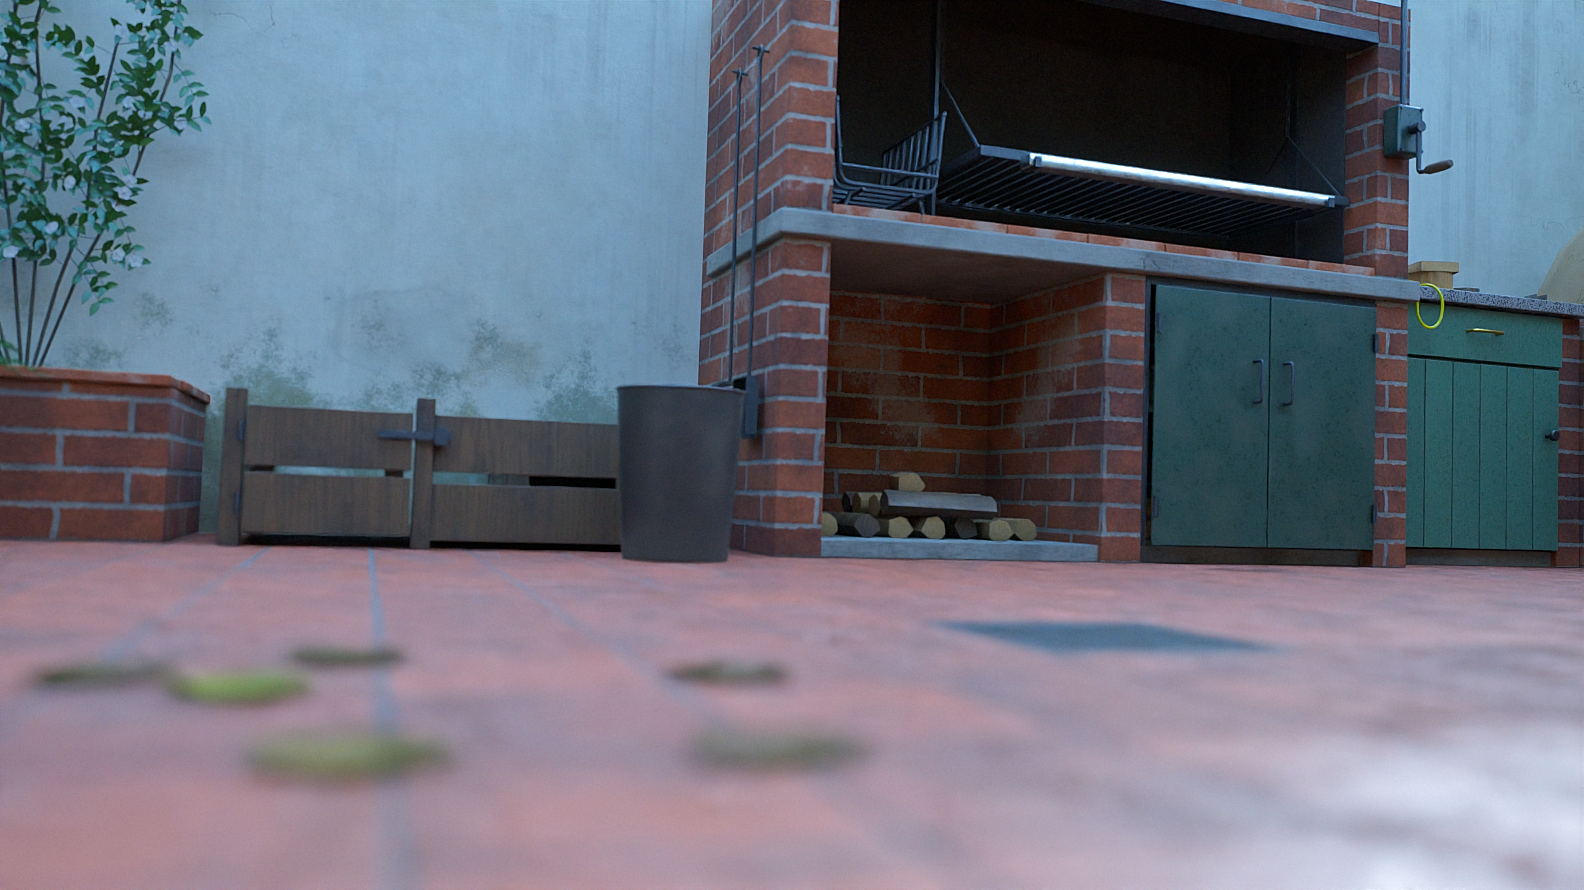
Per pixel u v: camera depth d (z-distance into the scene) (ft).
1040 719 2.597
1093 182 11.198
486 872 1.437
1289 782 2.061
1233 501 10.642
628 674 3.034
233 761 1.950
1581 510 12.978
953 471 12.135
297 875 1.395
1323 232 11.973
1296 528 10.856
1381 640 4.515
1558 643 4.625
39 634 3.400
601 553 8.996
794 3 9.521
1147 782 2.019
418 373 10.869
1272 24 11.087
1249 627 4.847
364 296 10.740
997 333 12.150
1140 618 5.085
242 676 2.695
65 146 9.620
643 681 2.931
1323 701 2.972
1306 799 1.943
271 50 10.557
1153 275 10.533
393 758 1.872
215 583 5.317
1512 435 12.581
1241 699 2.967
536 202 11.264
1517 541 12.554
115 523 8.289
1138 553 10.389
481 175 11.108
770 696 2.762
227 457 8.232
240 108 10.460
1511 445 12.571
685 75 11.776
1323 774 2.133
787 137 9.473
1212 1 10.828
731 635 3.956
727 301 10.855
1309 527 10.903
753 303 9.829
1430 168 10.999
